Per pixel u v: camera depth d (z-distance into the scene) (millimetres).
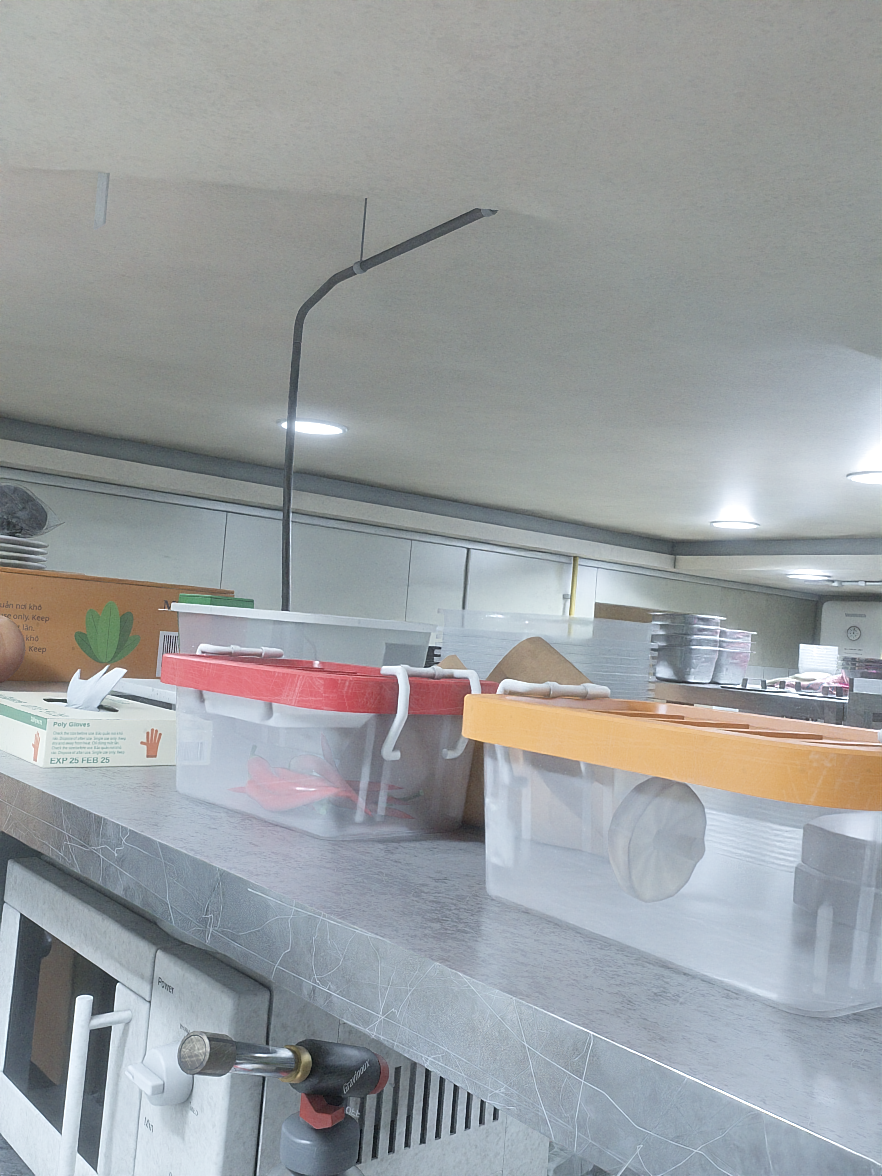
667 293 1728
